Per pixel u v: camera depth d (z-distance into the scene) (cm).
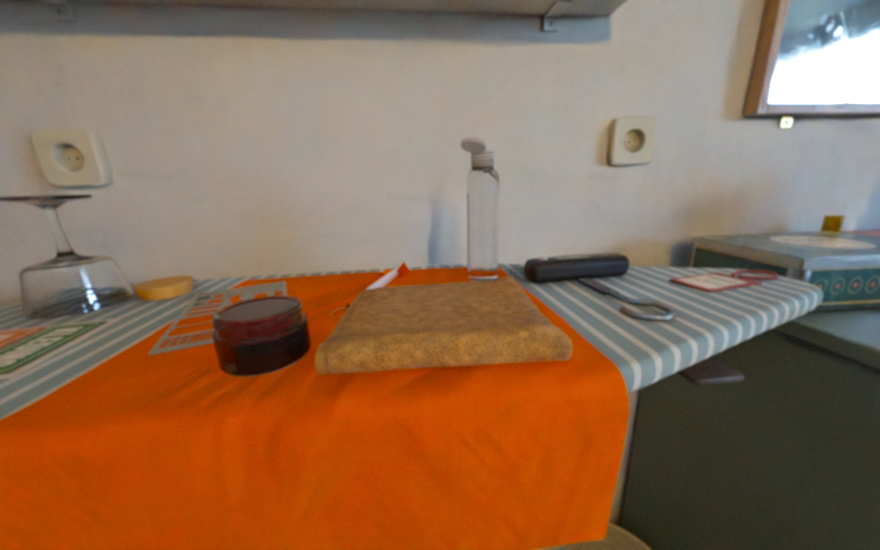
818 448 41.2
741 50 57.4
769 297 34.5
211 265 56.3
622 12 53.5
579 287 39.7
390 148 54.8
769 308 31.9
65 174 48.6
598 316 31.0
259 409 19.0
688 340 26.1
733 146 62.0
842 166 66.0
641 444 74.3
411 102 53.3
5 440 17.4
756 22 56.5
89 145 48.0
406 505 20.7
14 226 51.1
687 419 61.1
